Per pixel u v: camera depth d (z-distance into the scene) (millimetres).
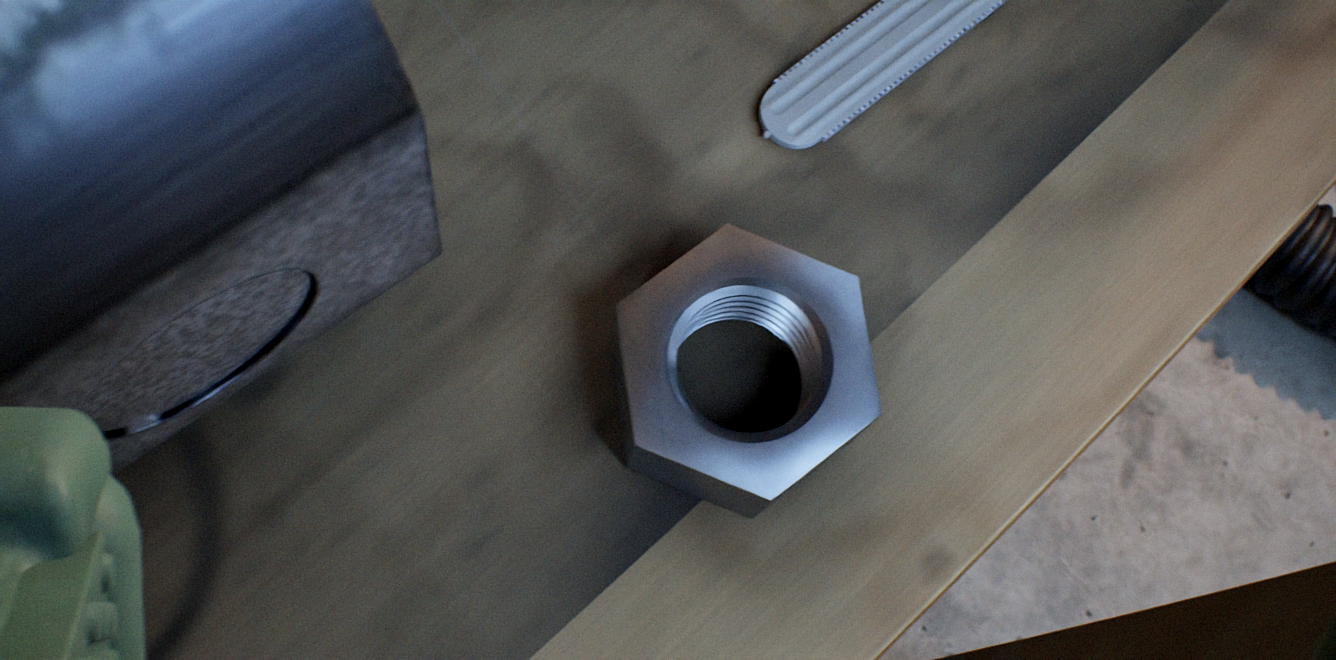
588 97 222
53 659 101
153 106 131
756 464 194
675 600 205
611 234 217
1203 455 1211
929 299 219
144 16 129
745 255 201
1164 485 1202
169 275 141
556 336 213
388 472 206
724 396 213
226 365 174
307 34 136
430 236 180
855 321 200
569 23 225
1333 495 1212
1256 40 234
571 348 213
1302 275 1180
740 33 226
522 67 222
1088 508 1192
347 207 155
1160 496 1199
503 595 204
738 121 223
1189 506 1199
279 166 141
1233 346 1236
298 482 205
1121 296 221
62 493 115
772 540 208
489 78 221
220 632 199
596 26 225
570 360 212
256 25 133
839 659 205
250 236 145
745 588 206
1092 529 1188
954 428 214
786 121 221
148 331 148
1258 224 226
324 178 145
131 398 163
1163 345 220
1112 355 219
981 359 217
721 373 214
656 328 197
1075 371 218
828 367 198
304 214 149
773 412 213
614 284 215
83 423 123
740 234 201
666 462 196
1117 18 233
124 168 132
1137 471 1203
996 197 223
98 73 128
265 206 143
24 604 108
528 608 203
